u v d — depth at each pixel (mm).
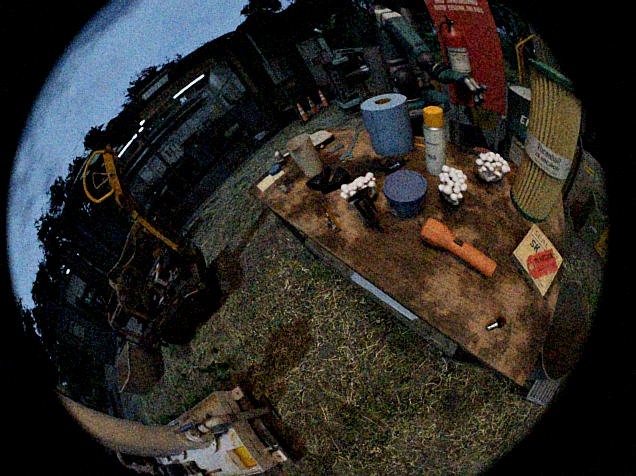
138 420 915
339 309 1195
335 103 3872
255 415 747
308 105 4837
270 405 900
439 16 407
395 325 958
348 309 1166
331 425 695
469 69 571
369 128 569
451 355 532
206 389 1063
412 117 662
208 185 4530
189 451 490
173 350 1625
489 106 708
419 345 811
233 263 2028
